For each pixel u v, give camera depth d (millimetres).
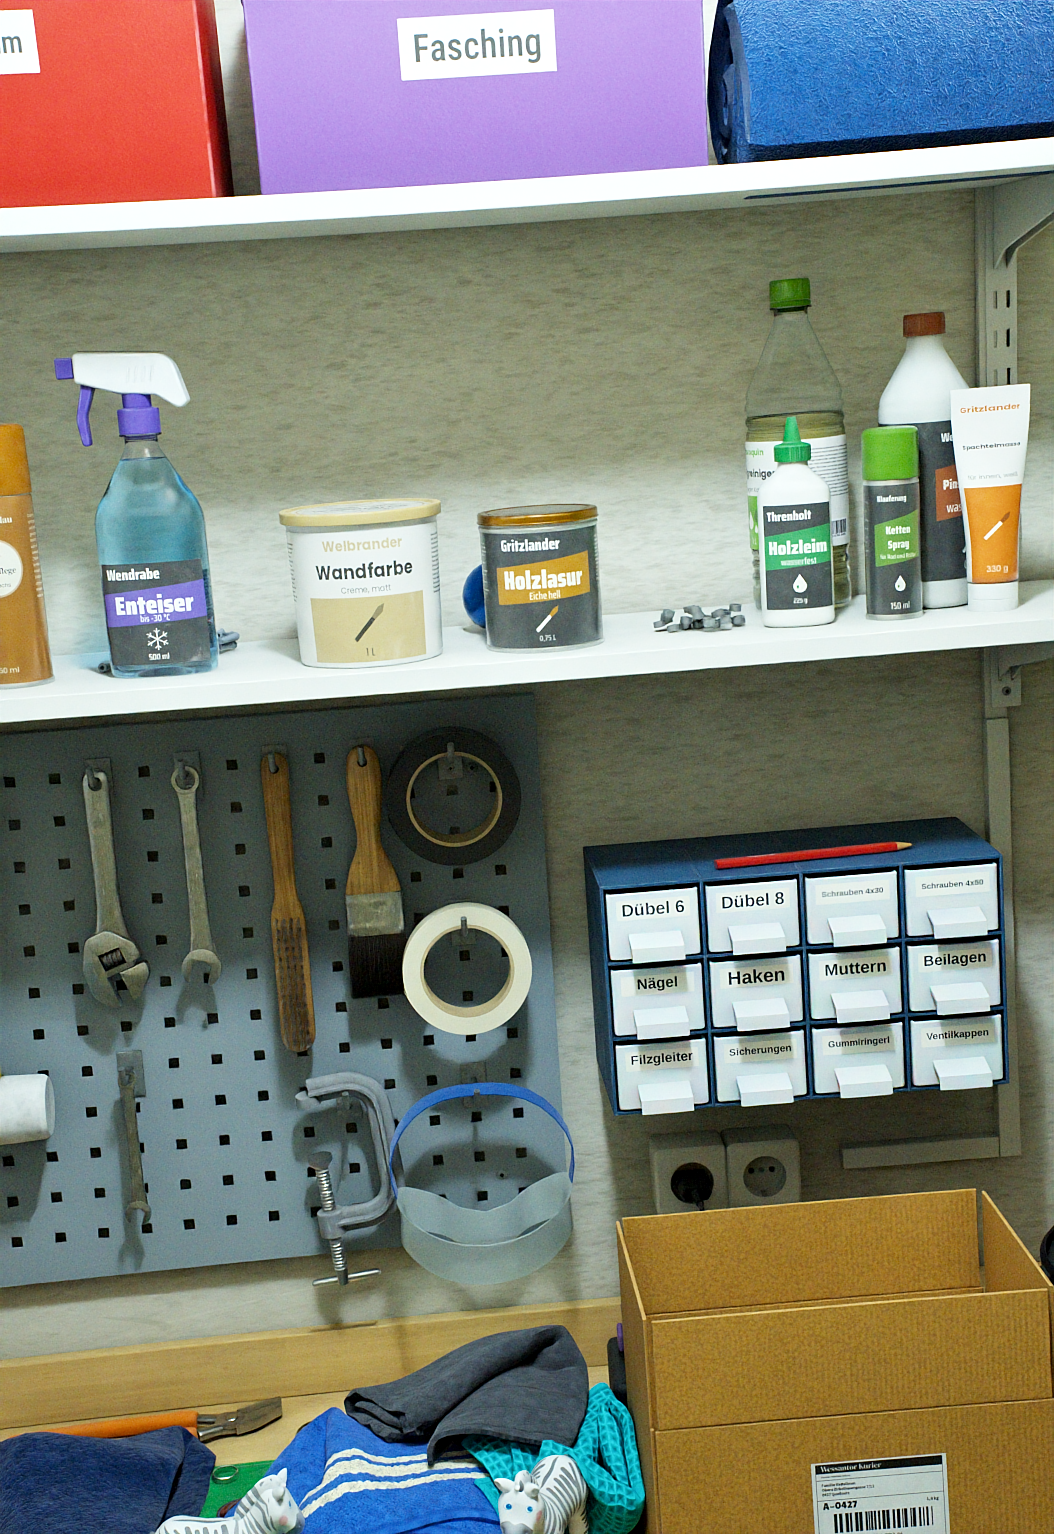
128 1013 1973
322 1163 1968
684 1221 1817
